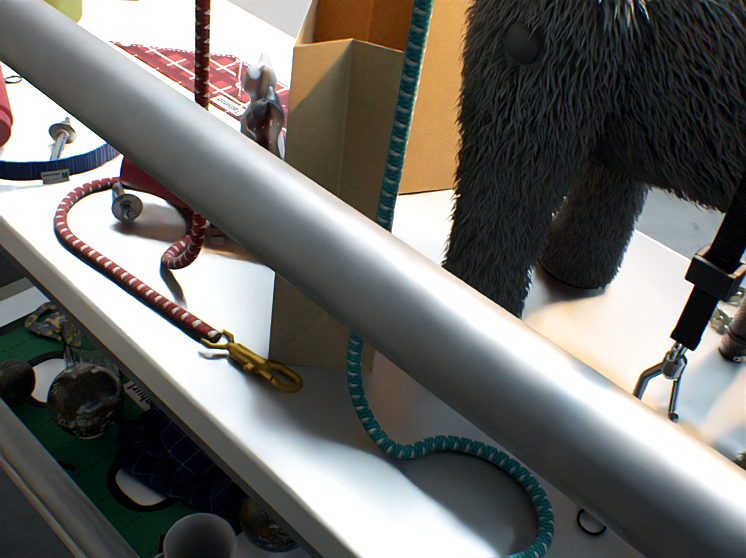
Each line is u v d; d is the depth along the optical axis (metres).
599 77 0.480
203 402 0.611
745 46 0.448
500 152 0.529
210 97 0.945
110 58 0.423
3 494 1.439
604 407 0.282
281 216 0.350
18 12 0.455
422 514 0.561
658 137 0.494
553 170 0.530
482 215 0.558
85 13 1.070
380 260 0.328
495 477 0.591
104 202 0.777
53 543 1.381
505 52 0.508
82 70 0.421
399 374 0.656
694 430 0.647
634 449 0.271
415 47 0.443
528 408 0.288
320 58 0.502
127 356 0.662
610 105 0.495
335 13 0.592
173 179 0.385
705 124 0.471
